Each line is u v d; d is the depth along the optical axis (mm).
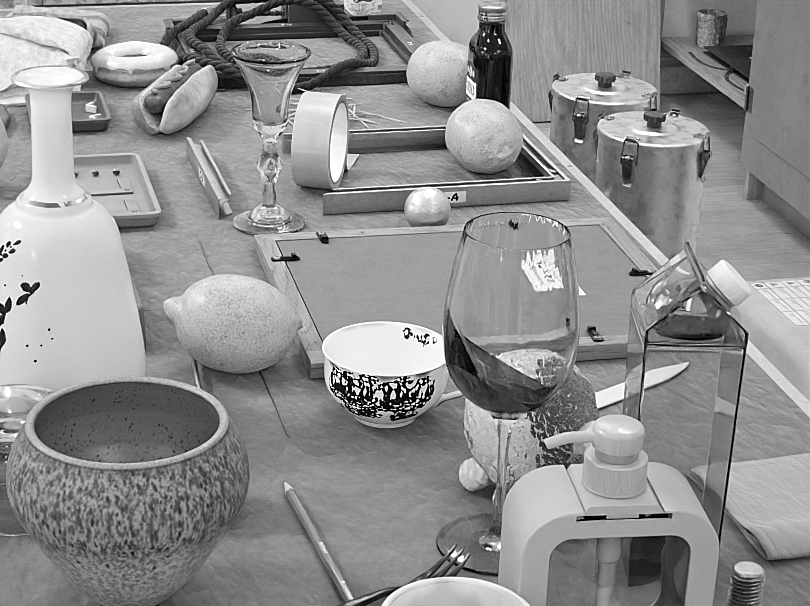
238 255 1699
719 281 1149
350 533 1256
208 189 1820
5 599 1166
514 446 1266
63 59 2086
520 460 1268
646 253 1739
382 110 2107
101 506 1070
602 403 1442
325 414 1415
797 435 1411
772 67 4315
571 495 1072
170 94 1993
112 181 1853
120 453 1201
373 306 1569
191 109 1989
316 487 1312
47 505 1080
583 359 1516
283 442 1372
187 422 1193
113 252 1332
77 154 1935
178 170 1901
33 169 1318
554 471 1098
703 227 4375
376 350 1446
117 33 2360
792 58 4212
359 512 1282
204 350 1441
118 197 1812
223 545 1236
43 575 1194
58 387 1324
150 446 1203
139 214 1740
